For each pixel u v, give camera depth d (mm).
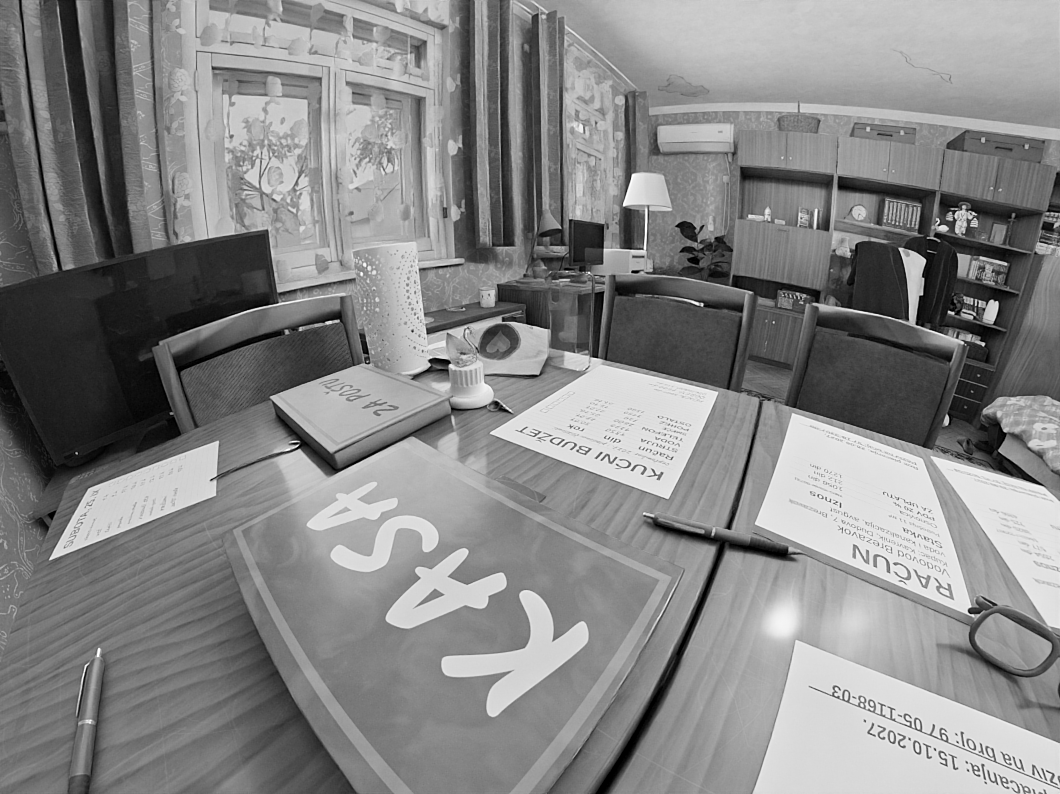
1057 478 729
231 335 511
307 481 324
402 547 193
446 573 177
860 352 585
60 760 62
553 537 201
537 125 1753
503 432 414
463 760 92
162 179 667
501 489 243
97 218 527
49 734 69
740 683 145
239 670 144
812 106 2044
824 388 652
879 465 309
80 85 358
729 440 385
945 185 1401
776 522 257
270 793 90
